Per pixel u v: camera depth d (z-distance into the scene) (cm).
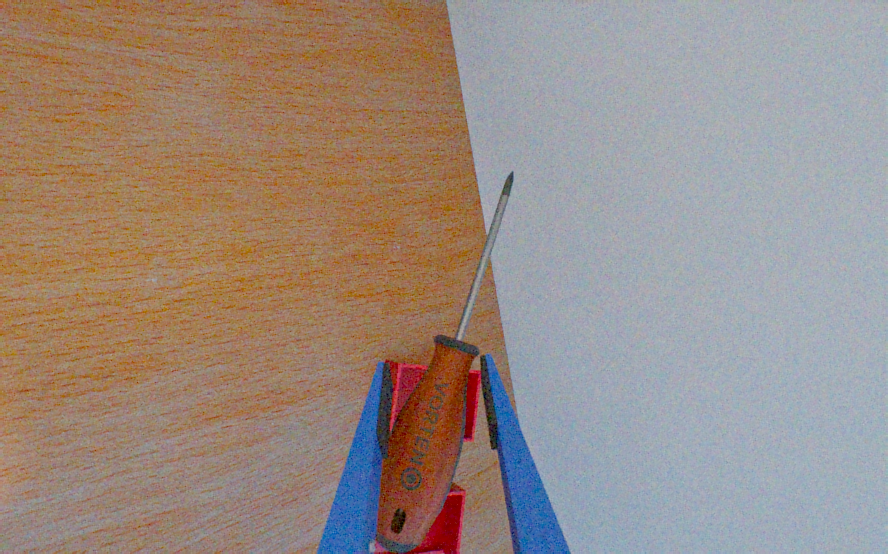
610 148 38.0
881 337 24.8
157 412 36.8
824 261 26.5
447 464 14.9
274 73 43.7
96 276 35.4
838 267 25.9
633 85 35.2
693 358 34.6
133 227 36.9
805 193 26.7
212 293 39.5
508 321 54.4
